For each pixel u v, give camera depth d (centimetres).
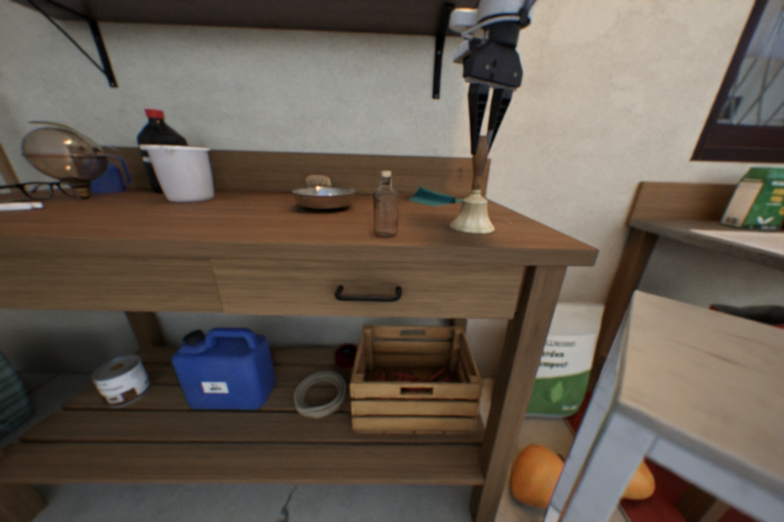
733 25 75.4
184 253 38.3
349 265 42.6
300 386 87.6
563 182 91.3
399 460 69.2
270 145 85.7
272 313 45.8
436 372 96.7
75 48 75.5
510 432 58.2
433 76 78.9
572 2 73.0
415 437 75.0
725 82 82.0
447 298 45.1
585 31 75.5
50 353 116.2
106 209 54.7
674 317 35.9
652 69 79.2
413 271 43.1
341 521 73.9
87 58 76.4
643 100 82.2
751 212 80.7
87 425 75.5
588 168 89.7
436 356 96.9
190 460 67.7
